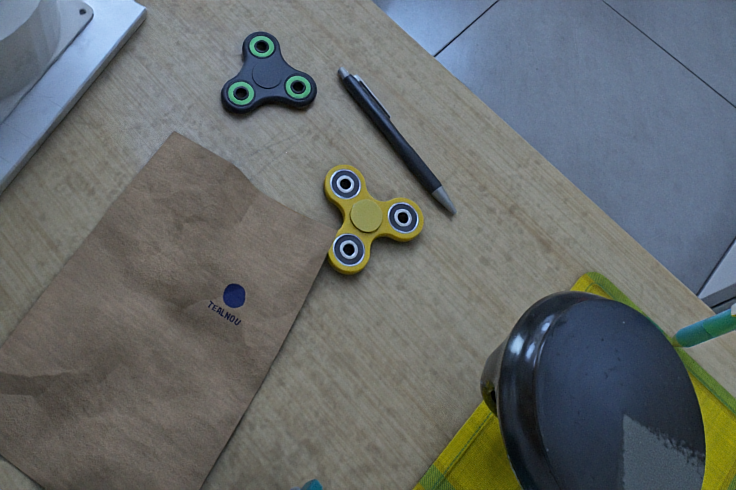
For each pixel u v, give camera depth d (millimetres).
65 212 530
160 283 509
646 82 1557
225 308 502
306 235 537
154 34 614
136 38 610
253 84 593
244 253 523
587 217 579
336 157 578
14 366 468
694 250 1375
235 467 462
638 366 430
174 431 460
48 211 529
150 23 619
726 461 497
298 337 506
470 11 1594
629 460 403
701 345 539
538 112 1485
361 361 503
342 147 583
